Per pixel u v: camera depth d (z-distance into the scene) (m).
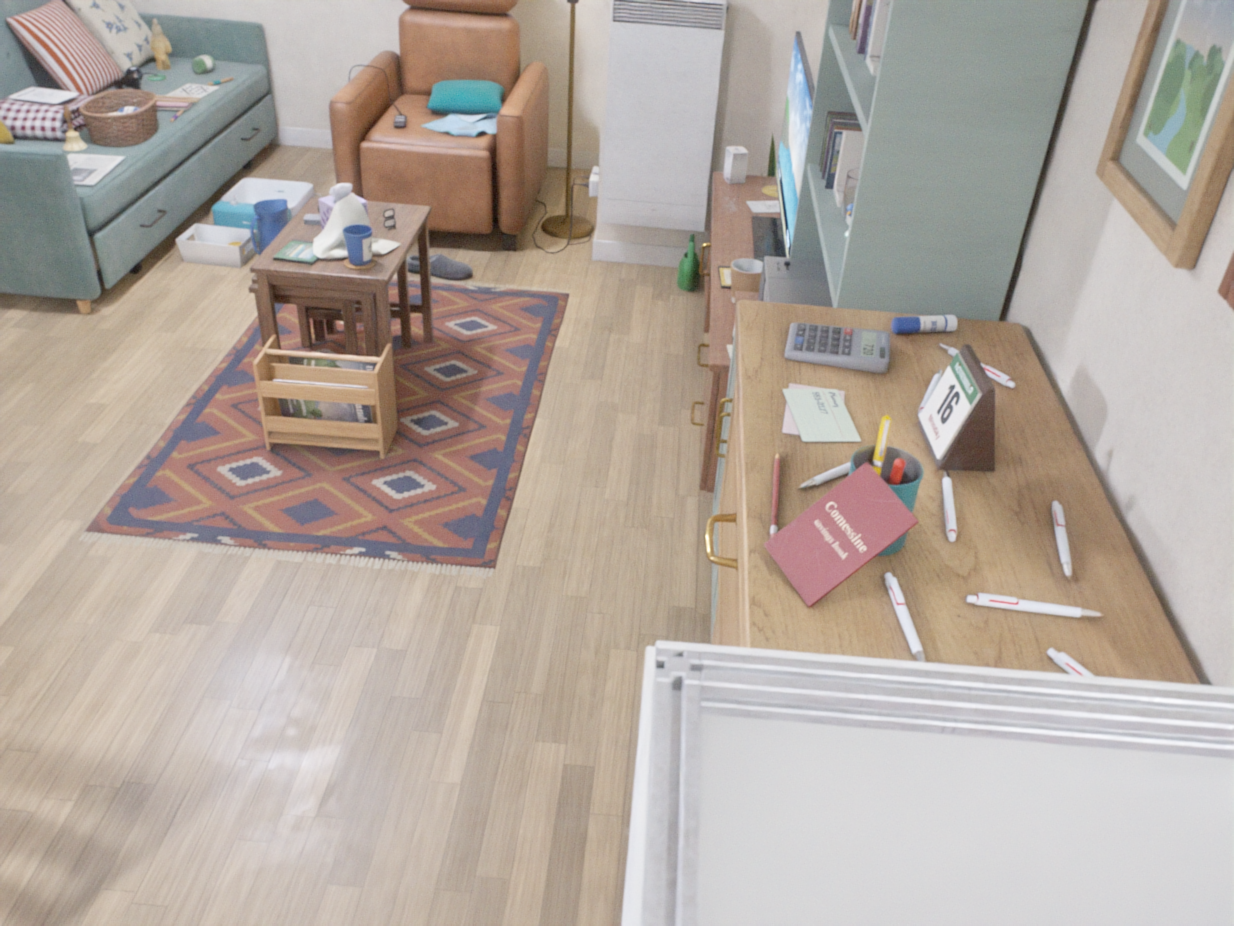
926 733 0.741
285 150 5.412
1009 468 1.327
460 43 4.685
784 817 0.801
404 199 4.394
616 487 3.205
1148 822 0.781
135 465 3.153
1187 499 1.130
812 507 1.134
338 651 2.586
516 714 2.456
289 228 3.382
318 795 2.243
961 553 1.182
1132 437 1.275
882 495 1.101
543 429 3.442
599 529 3.035
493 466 3.249
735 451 1.595
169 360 3.657
